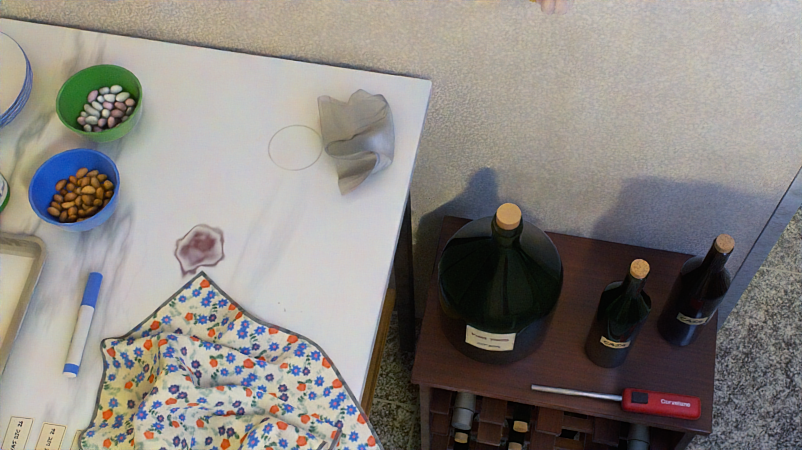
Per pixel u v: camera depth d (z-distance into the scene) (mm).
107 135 1304
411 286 1880
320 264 1258
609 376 1582
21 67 1373
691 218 1619
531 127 1485
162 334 1171
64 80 1406
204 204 1304
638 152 1487
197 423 1157
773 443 2045
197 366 1178
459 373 1590
